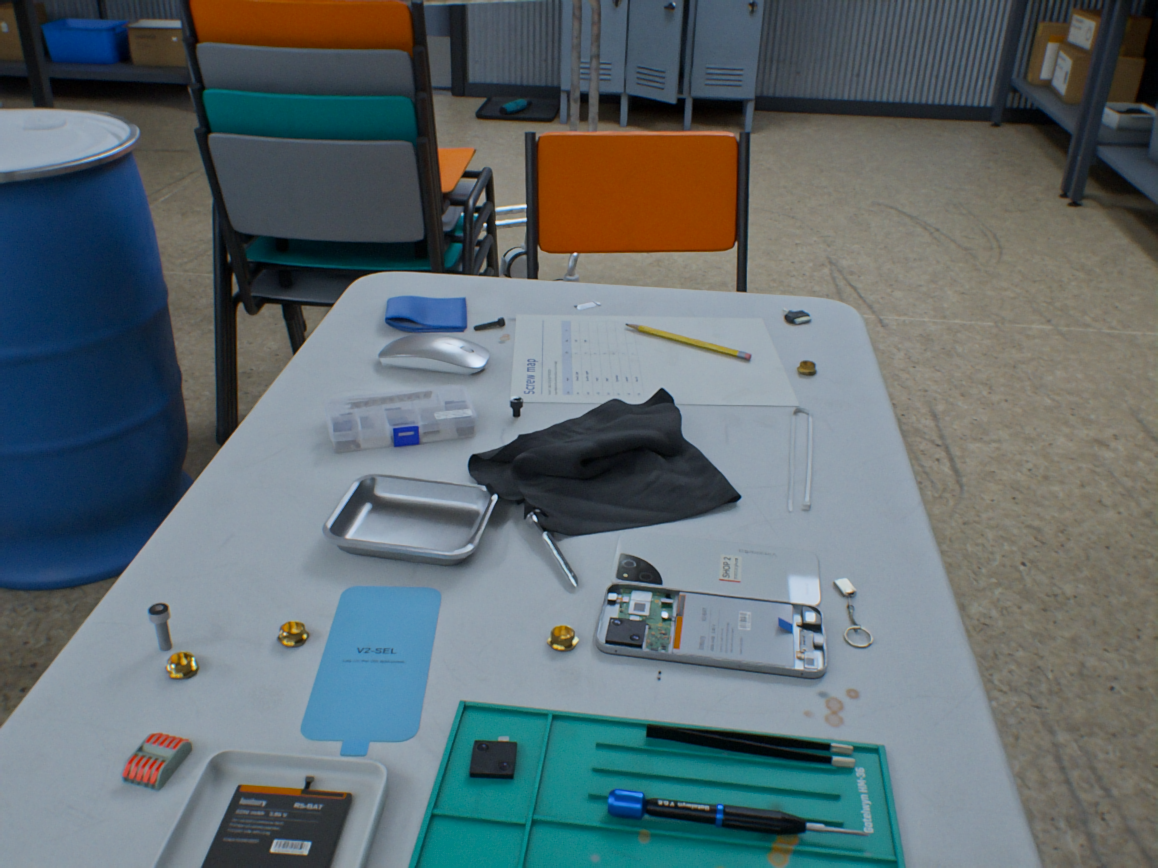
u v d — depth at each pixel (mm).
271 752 625
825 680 713
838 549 845
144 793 617
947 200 4245
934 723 681
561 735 661
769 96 5501
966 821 613
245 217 1843
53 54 5312
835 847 592
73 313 1773
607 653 730
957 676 720
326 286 2075
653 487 905
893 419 1038
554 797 618
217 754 623
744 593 790
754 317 1247
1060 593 2037
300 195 1794
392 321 1183
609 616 763
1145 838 1539
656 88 4934
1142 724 1738
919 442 2534
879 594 796
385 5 1623
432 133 1759
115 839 589
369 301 1262
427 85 1698
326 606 768
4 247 1682
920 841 600
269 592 781
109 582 1997
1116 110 4516
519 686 701
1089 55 4691
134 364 1896
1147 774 1645
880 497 913
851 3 5265
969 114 5440
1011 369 2898
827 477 939
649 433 939
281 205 1813
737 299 1294
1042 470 2435
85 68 5229
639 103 5585
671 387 1083
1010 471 2428
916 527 874
